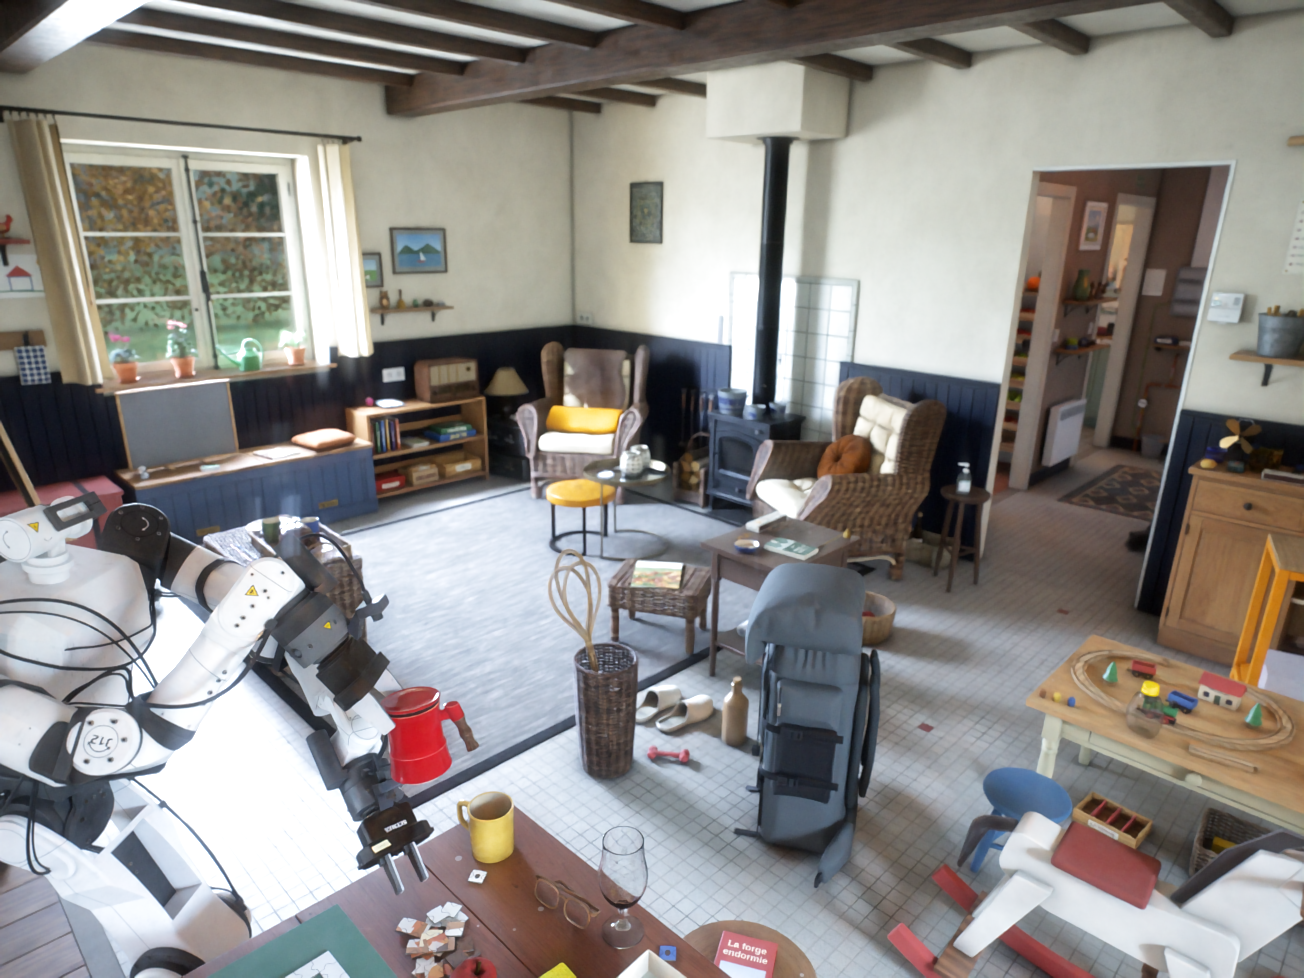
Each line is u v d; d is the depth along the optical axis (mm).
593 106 5972
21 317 4182
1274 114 3363
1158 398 7036
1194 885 1668
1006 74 4045
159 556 1376
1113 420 7269
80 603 1189
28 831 1189
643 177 5879
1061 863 1768
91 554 1291
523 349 6437
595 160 6181
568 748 2973
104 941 2140
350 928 1302
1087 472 6543
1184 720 2369
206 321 4989
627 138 5906
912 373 4715
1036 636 3850
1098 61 3759
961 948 1996
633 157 5905
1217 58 3453
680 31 3499
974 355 4470
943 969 1949
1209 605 3604
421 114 5220
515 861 1451
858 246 4815
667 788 2767
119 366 4564
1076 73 3832
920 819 2635
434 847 1481
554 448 5507
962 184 4314
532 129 6050
